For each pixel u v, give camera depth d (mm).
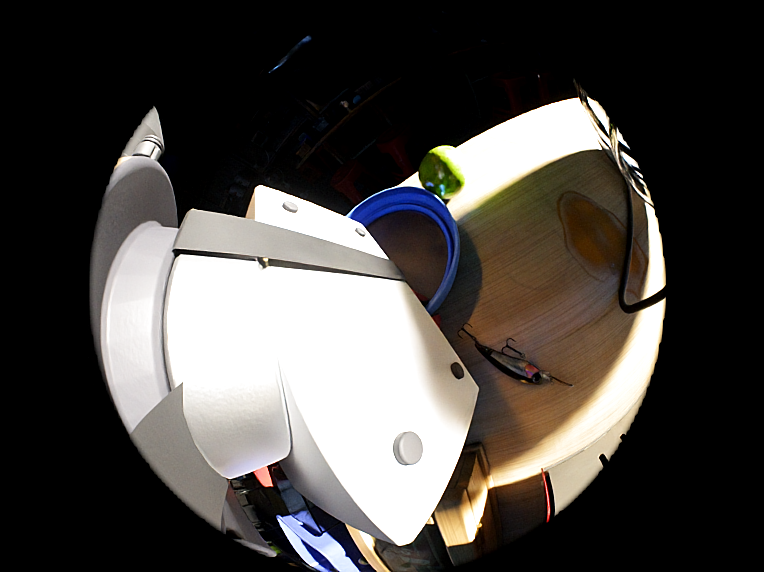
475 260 138
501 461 72
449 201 170
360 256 57
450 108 1270
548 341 85
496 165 141
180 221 2329
